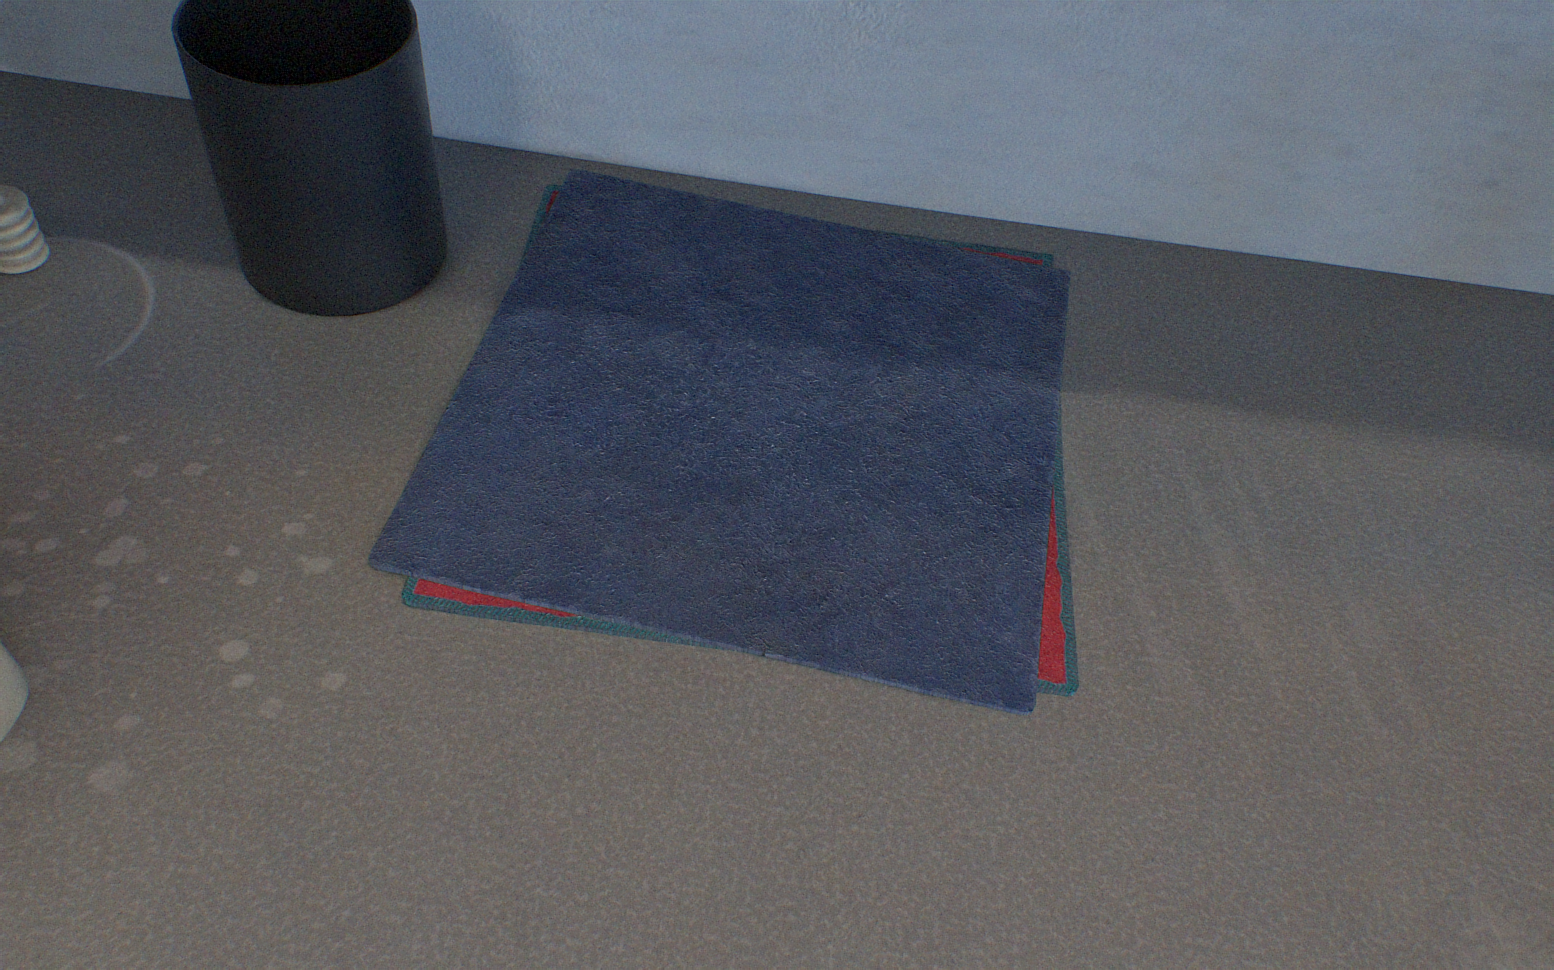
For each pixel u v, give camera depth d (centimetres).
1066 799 38.4
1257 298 54.1
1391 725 41.2
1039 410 47.9
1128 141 52.5
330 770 36.7
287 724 37.5
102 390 44.8
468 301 49.4
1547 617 44.7
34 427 43.5
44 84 55.1
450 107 54.5
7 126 53.2
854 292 51.3
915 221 55.2
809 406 47.0
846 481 44.9
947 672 40.2
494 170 54.6
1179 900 36.7
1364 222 54.4
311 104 41.2
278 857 35.0
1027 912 36.0
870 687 40.1
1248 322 53.1
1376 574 45.1
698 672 39.9
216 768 36.4
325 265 46.1
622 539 42.3
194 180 52.2
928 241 54.1
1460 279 56.1
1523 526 47.3
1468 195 52.9
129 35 53.5
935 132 53.0
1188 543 45.2
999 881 36.5
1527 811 39.7
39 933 33.2
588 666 39.6
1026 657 40.8
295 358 46.6
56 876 34.1
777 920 35.2
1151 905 36.5
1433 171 52.2
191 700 37.7
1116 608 43.1
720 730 38.7
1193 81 50.2
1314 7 47.6
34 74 55.5
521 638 40.0
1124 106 51.3
